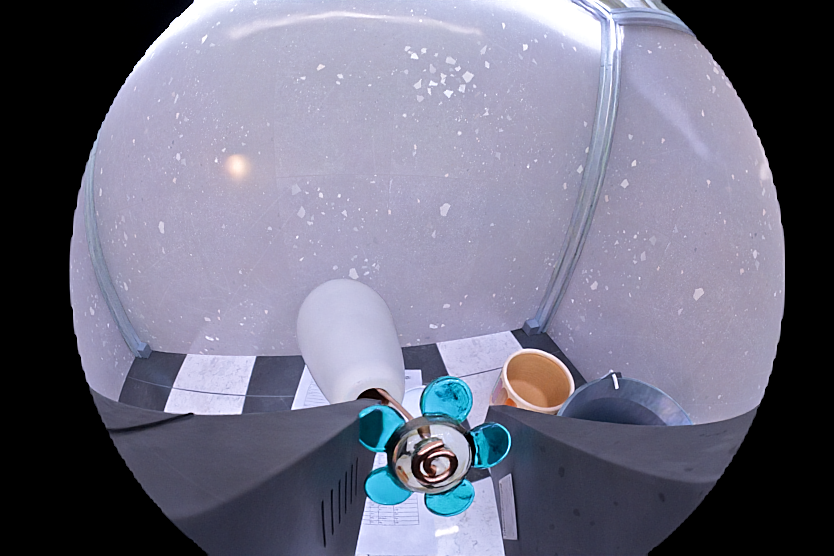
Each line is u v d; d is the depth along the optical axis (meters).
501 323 0.703
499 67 0.342
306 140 0.336
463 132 0.398
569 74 0.365
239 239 0.381
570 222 0.574
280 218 0.389
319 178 0.376
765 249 0.105
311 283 0.473
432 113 0.368
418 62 0.313
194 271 0.374
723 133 0.150
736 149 0.130
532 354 0.497
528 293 0.668
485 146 0.422
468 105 0.373
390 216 0.448
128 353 0.325
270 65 0.248
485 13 0.274
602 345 0.516
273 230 0.396
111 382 0.196
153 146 0.219
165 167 0.254
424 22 0.272
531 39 0.314
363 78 0.308
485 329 0.696
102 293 0.235
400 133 0.374
